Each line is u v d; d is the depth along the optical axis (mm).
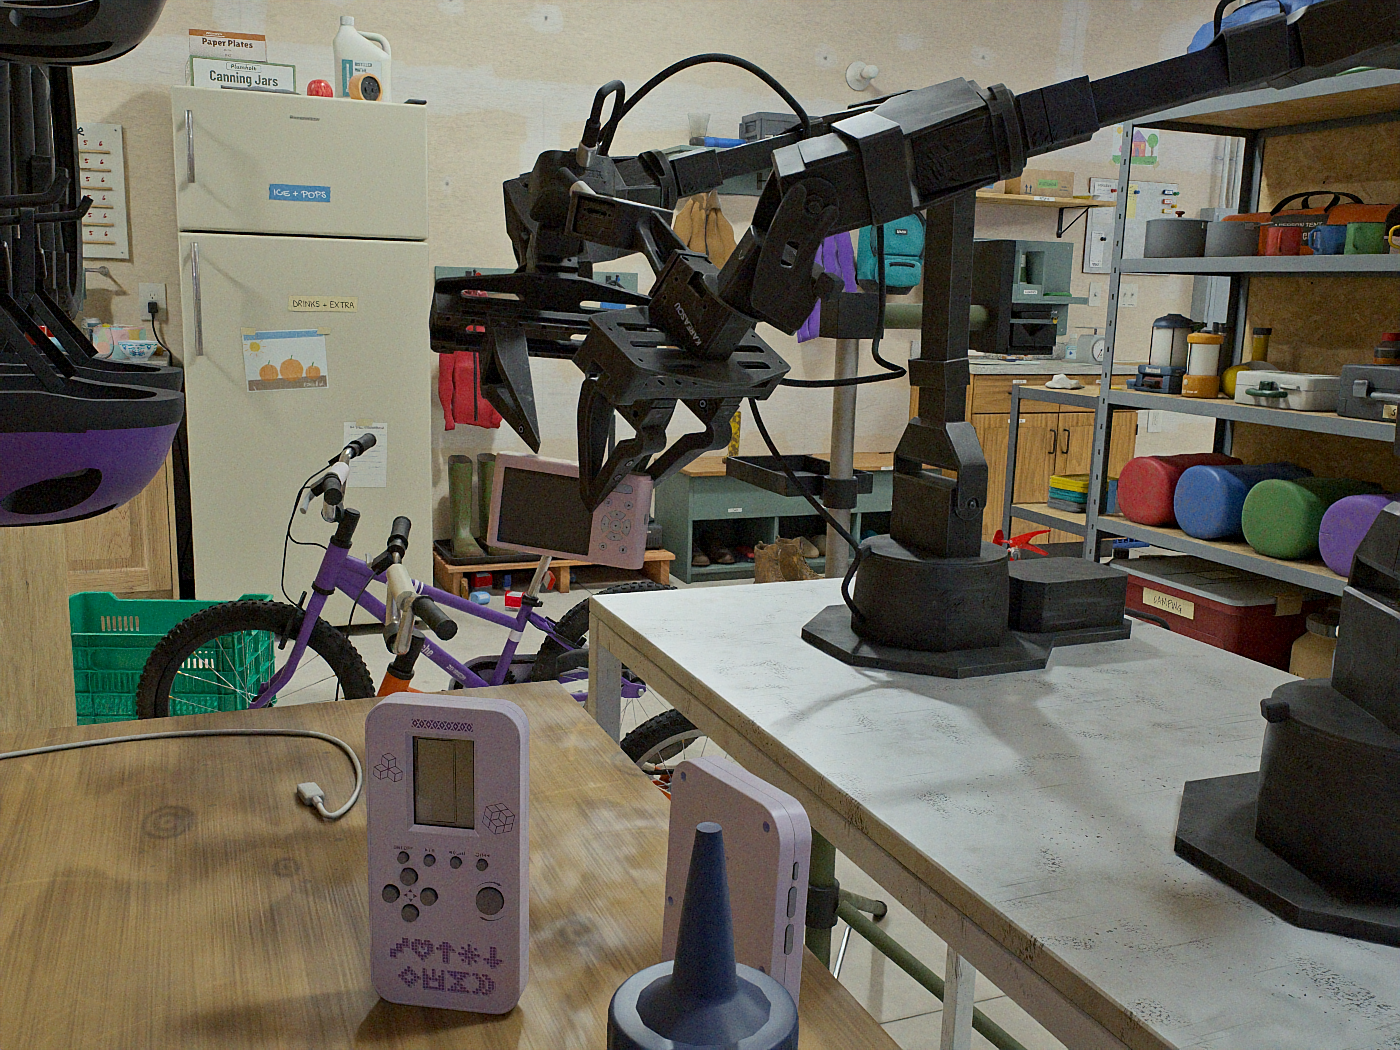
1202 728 871
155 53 4382
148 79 4389
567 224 692
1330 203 3318
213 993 578
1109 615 1102
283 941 625
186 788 808
